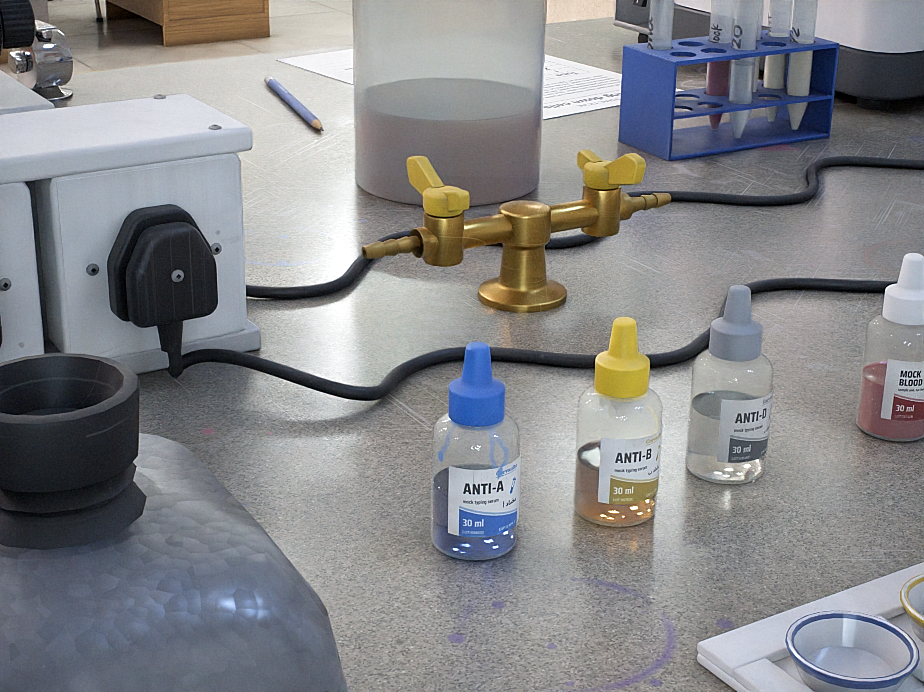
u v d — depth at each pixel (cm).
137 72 135.2
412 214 99.4
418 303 84.9
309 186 104.7
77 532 39.0
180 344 74.1
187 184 73.5
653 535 61.7
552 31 154.6
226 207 74.9
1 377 40.4
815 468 67.4
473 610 56.5
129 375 40.0
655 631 55.4
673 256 92.7
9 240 69.8
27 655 35.5
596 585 58.2
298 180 106.0
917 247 94.9
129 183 71.9
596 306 84.9
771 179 107.9
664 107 111.0
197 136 73.0
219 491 42.4
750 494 65.1
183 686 36.5
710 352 65.0
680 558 60.1
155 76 133.9
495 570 59.1
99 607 36.9
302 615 38.7
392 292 86.4
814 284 87.5
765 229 97.7
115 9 603.2
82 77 133.1
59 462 38.0
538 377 75.9
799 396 74.3
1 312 70.7
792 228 98.0
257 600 38.2
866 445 69.5
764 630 54.1
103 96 127.0
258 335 78.1
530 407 72.7
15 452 37.7
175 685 36.5
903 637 52.2
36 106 100.8
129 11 606.4
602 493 61.7
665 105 110.9
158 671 36.4
